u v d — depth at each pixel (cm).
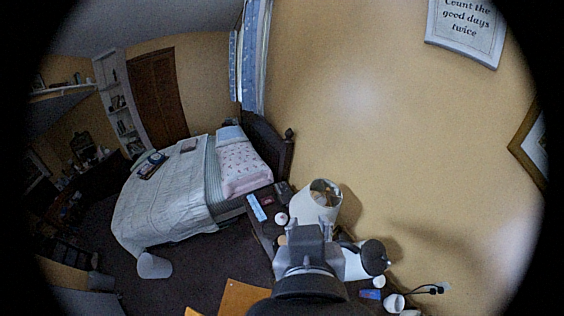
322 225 12.4
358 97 27.6
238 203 83.7
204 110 177.7
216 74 146.2
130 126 73.5
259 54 48.9
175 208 48.5
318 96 41.6
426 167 14.5
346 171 41.4
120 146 65.8
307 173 65.8
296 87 50.6
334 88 33.7
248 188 80.8
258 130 105.3
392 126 21.5
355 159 36.4
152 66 58.6
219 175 86.2
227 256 76.6
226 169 77.6
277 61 54.6
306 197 35.2
